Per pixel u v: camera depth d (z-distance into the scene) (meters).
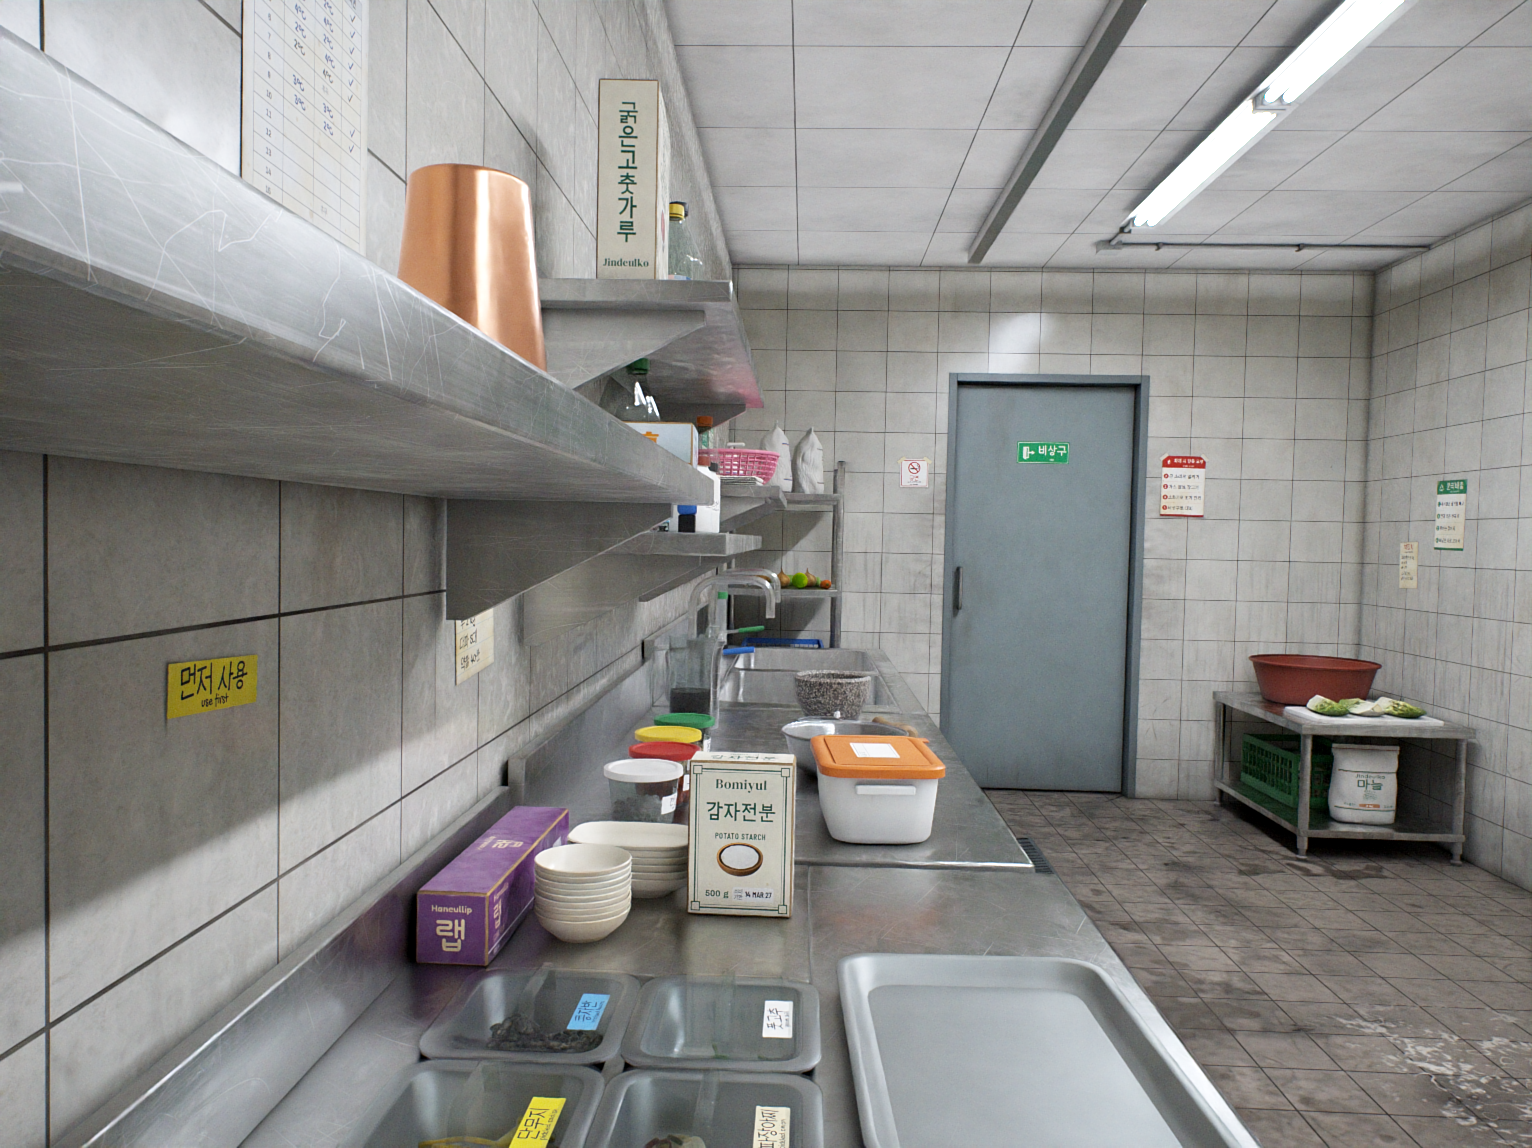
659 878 1.225
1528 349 4.143
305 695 0.860
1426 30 2.833
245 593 0.764
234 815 0.756
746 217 4.605
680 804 1.678
